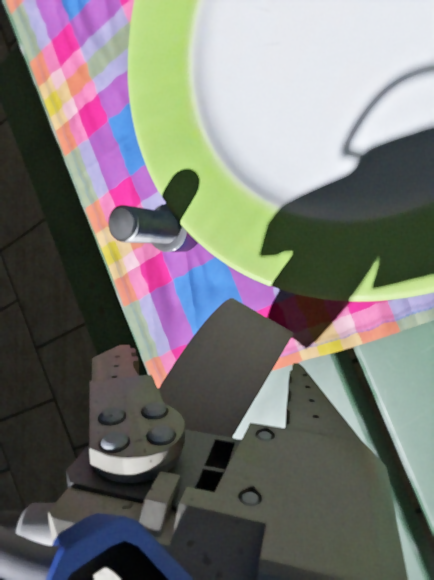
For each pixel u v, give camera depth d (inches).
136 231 8.63
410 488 36.33
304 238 8.83
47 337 54.01
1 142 53.58
